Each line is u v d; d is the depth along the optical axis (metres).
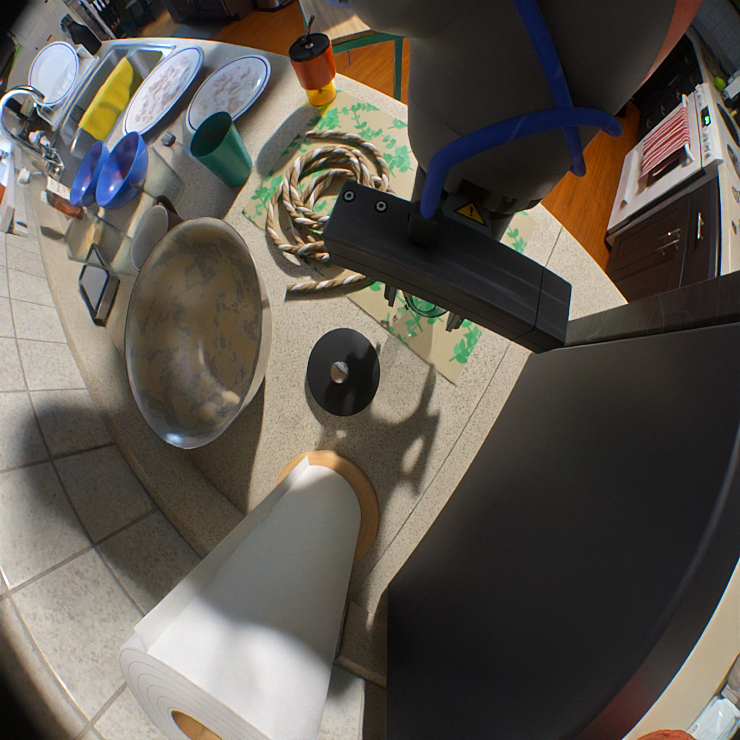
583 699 0.055
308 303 0.351
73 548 0.109
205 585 0.106
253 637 0.090
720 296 0.079
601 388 0.169
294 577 0.144
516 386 0.321
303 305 0.351
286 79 0.363
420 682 0.147
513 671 0.097
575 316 0.351
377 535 0.343
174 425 0.263
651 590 0.062
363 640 0.280
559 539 0.135
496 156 0.097
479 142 0.064
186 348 0.330
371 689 0.226
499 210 0.131
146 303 0.266
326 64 0.282
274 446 0.346
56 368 0.202
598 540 0.107
